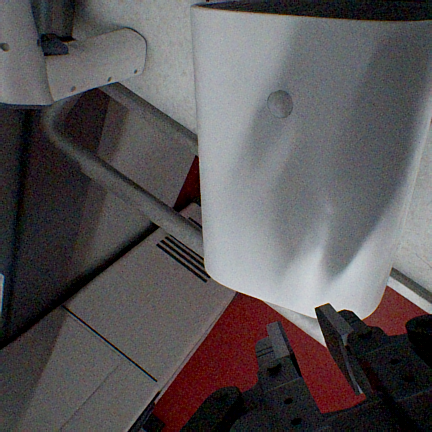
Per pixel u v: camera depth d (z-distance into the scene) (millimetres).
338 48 158
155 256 1242
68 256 930
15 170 629
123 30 368
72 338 978
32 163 622
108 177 424
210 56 184
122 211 1083
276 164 192
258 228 215
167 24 359
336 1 241
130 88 408
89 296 1067
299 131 180
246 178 204
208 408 124
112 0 372
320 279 213
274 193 200
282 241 212
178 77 378
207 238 242
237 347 1827
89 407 896
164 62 377
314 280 215
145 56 379
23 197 664
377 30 151
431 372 97
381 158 176
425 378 96
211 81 189
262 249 220
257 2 222
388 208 193
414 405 85
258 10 187
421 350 127
